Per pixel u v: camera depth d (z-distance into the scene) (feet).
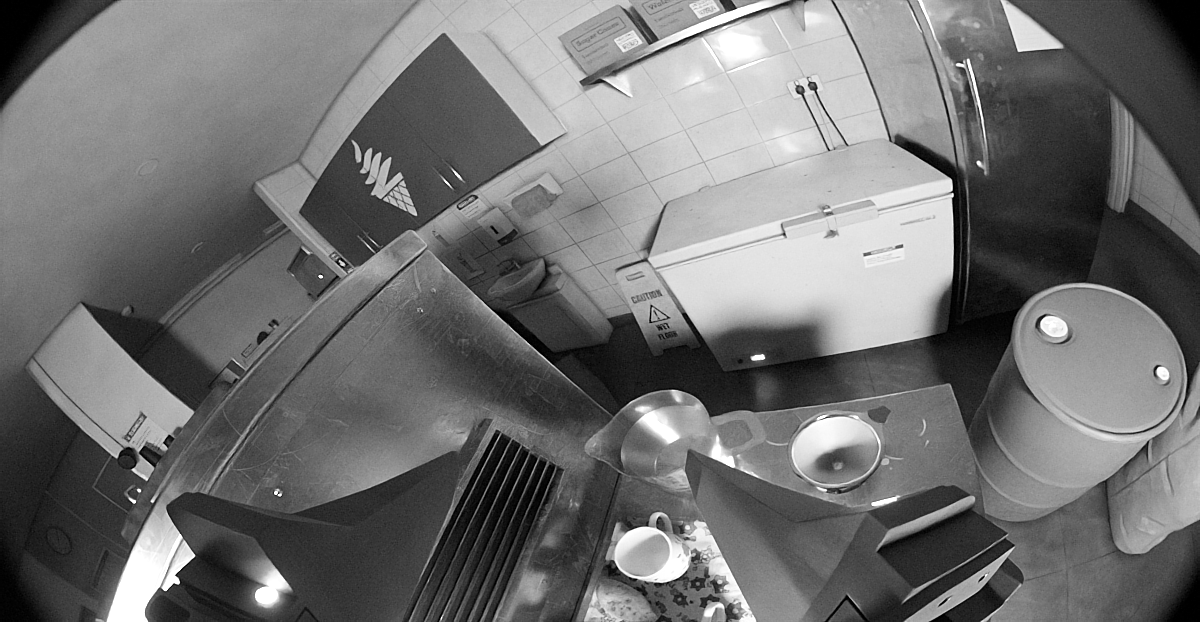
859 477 1.088
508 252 7.642
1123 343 0.849
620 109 4.748
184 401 3.981
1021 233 2.348
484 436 1.390
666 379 6.425
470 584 1.071
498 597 1.180
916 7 1.349
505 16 3.762
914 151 3.198
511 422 1.600
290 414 0.864
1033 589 1.090
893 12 1.692
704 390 5.763
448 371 1.407
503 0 3.540
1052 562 1.138
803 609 0.166
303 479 0.820
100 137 1.069
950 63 1.563
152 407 3.198
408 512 0.244
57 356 1.647
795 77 3.685
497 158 4.741
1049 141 1.524
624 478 1.959
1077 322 1.209
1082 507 1.253
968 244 2.761
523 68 4.452
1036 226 2.196
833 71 3.427
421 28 3.977
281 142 5.136
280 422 0.829
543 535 1.451
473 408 1.456
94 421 2.103
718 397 5.497
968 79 1.586
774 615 0.191
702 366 6.215
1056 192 1.817
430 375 1.333
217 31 1.432
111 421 2.411
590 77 3.671
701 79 4.098
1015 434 1.474
